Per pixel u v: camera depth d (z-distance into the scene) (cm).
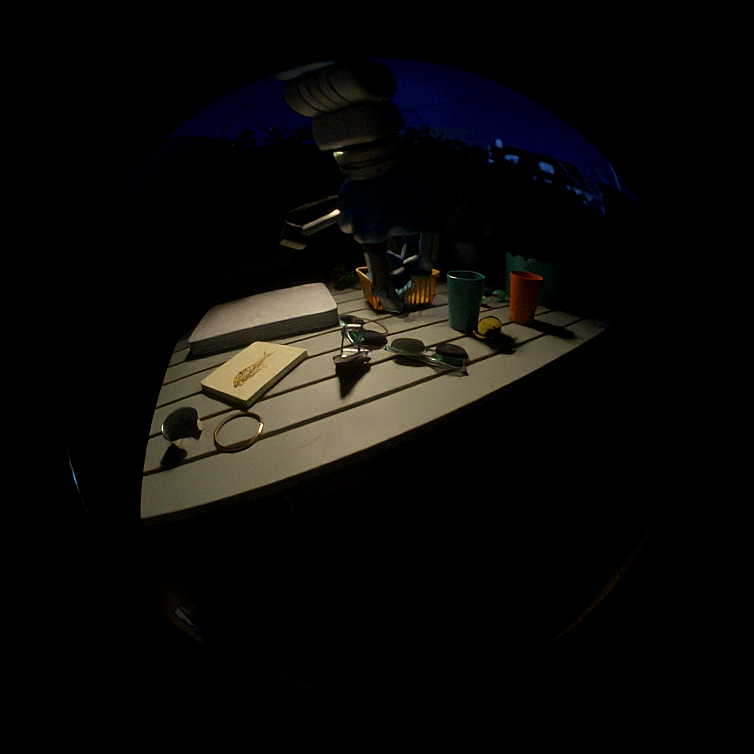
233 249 174.8
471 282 47.1
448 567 77.0
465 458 117.2
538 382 158.9
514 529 84.8
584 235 380.1
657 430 103.0
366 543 87.6
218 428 33.4
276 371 42.4
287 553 83.7
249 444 31.0
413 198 20.5
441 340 50.6
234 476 27.1
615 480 88.9
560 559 68.4
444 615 61.9
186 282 176.9
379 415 34.8
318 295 66.3
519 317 55.1
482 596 65.3
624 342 202.7
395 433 32.1
